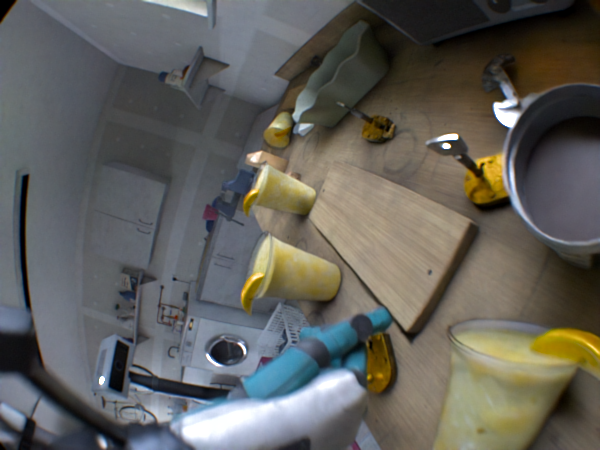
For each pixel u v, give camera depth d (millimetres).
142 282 2569
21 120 843
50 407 1500
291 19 645
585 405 81
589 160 91
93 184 2183
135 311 2544
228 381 3610
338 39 653
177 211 2620
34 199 1254
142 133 2224
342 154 503
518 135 126
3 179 832
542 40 152
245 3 594
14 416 136
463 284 215
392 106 390
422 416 199
